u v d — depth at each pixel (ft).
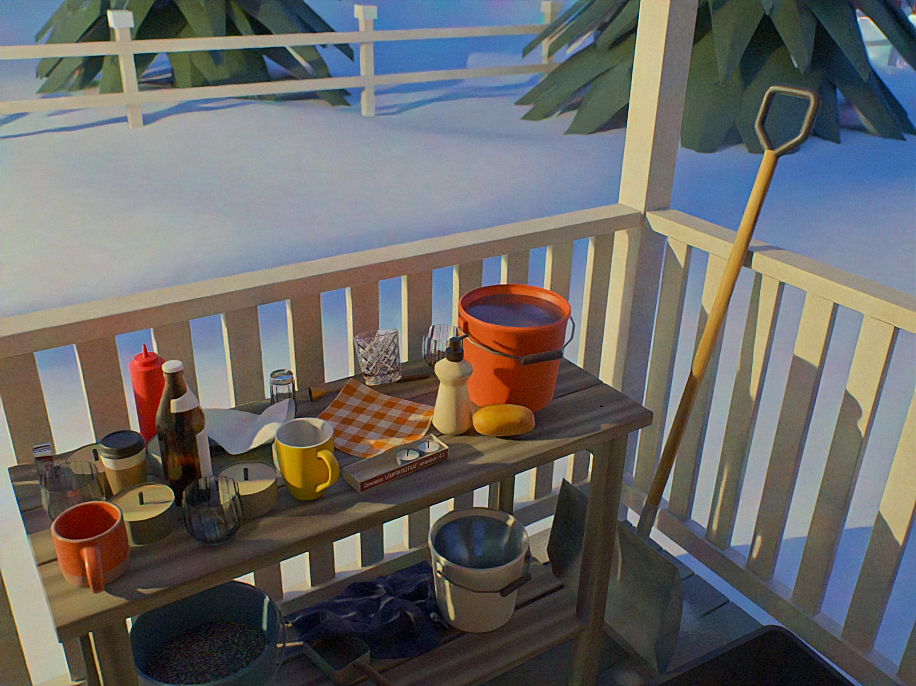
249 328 5.203
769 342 6.004
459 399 4.809
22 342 4.415
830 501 5.833
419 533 6.737
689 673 5.833
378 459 4.591
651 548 6.008
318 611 5.696
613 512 5.473
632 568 6.447
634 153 6.509
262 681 4.659
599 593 5.752
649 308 7.054
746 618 6.954
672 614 6.016
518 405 4.903
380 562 6.599
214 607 5.123
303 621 5.723
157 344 4.916
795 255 5.757
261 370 5.365
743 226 5.750
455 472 4.568
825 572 6.009
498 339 4.863
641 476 7.473
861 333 5.345
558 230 6.185
